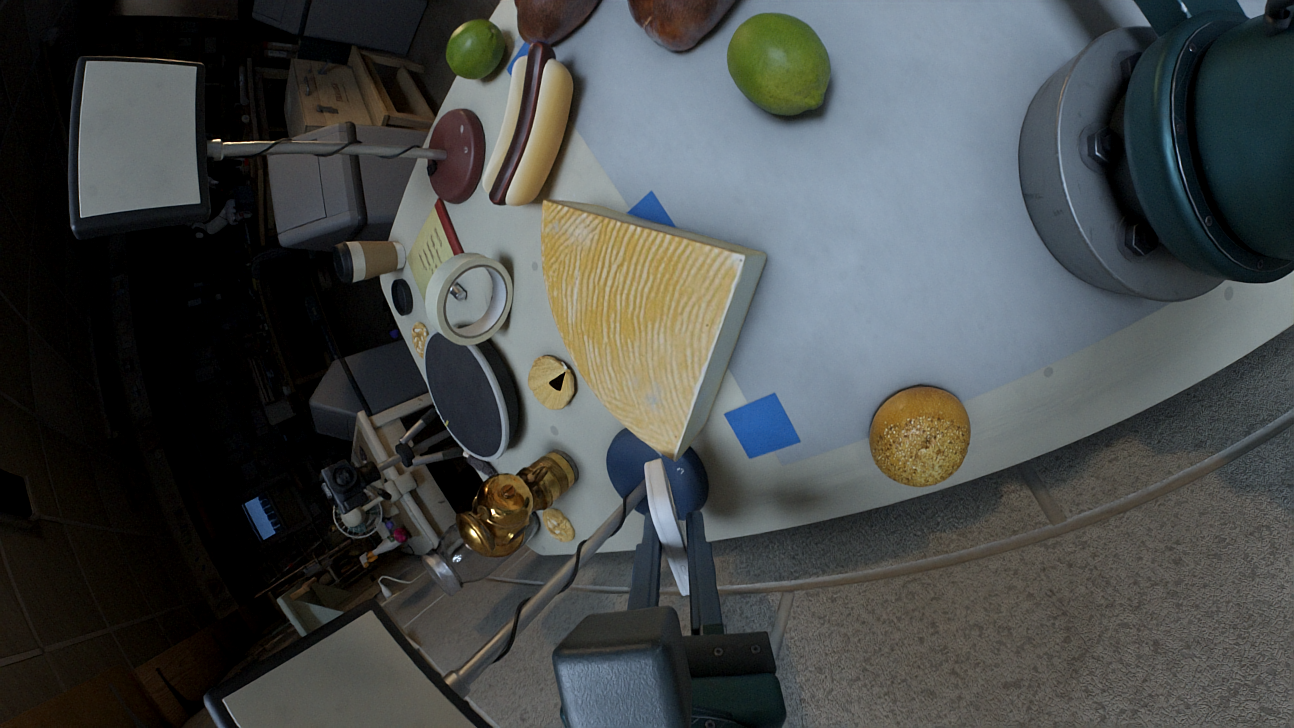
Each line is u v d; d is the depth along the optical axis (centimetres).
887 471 20.9
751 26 13.5
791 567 26.8
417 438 185.7
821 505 27.4
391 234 48.3
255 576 262.8
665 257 20.0
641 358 23.5
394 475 98.8
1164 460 9.5
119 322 134.7
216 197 269.9
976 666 10.7
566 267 24.0
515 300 37.3
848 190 18.8
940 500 22.5
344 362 139.4
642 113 23.2
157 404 200.5
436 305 29.0
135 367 144.6
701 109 21.1
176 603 102.8
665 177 24.4
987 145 13.4
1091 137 7.6
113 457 96.0
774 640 20.8
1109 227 8.8
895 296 19.6
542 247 24.6
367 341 274.4
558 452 41.9
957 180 15.2
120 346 134.0
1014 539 15.1
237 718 5.4
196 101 10.4
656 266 20.5
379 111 95.8
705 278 19.2
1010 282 15.4
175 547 136.7
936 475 18.6
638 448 33.2
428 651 42.0
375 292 230.1
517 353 40.2
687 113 21.7
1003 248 15.0
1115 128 6.7
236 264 308.2
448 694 12.7
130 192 8.0
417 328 50.4
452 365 41.6
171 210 10.9
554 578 22.5
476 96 30.2
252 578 260.2
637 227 20.2
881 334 20.8
